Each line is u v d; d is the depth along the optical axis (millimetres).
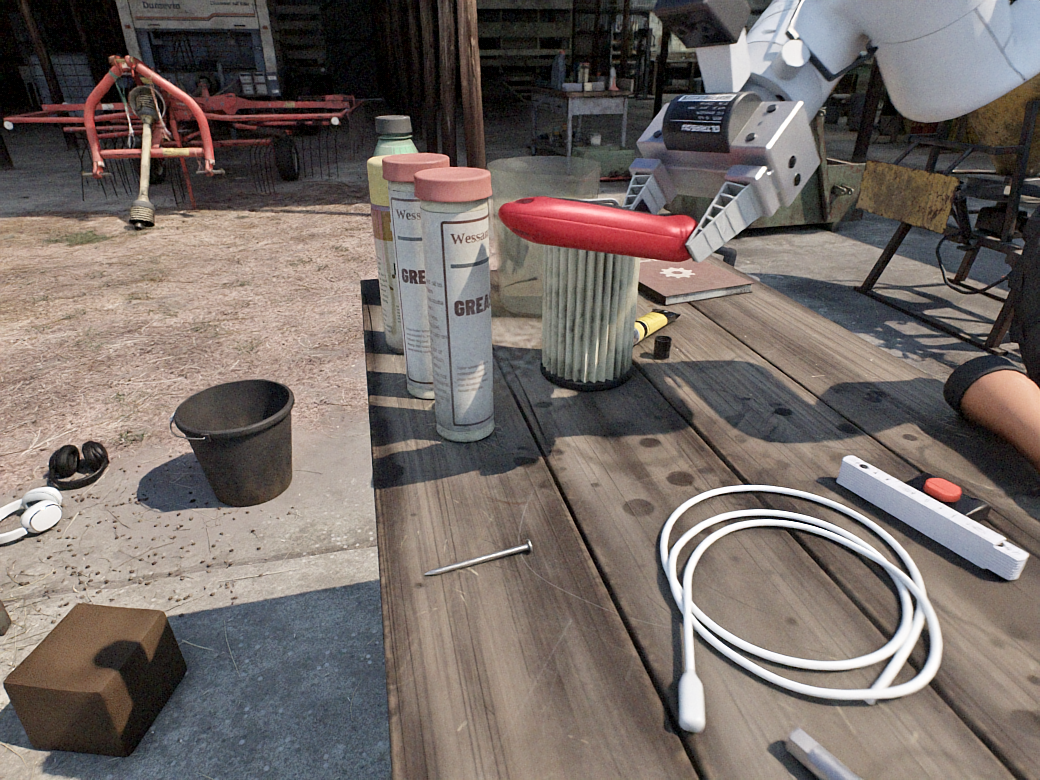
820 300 3391
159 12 8067
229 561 1684
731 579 434
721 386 681
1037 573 437
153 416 2353
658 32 18293
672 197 493
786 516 486
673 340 789
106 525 1816
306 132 9946
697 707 336
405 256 593
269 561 1688
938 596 419
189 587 1603
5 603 1569
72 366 2726
